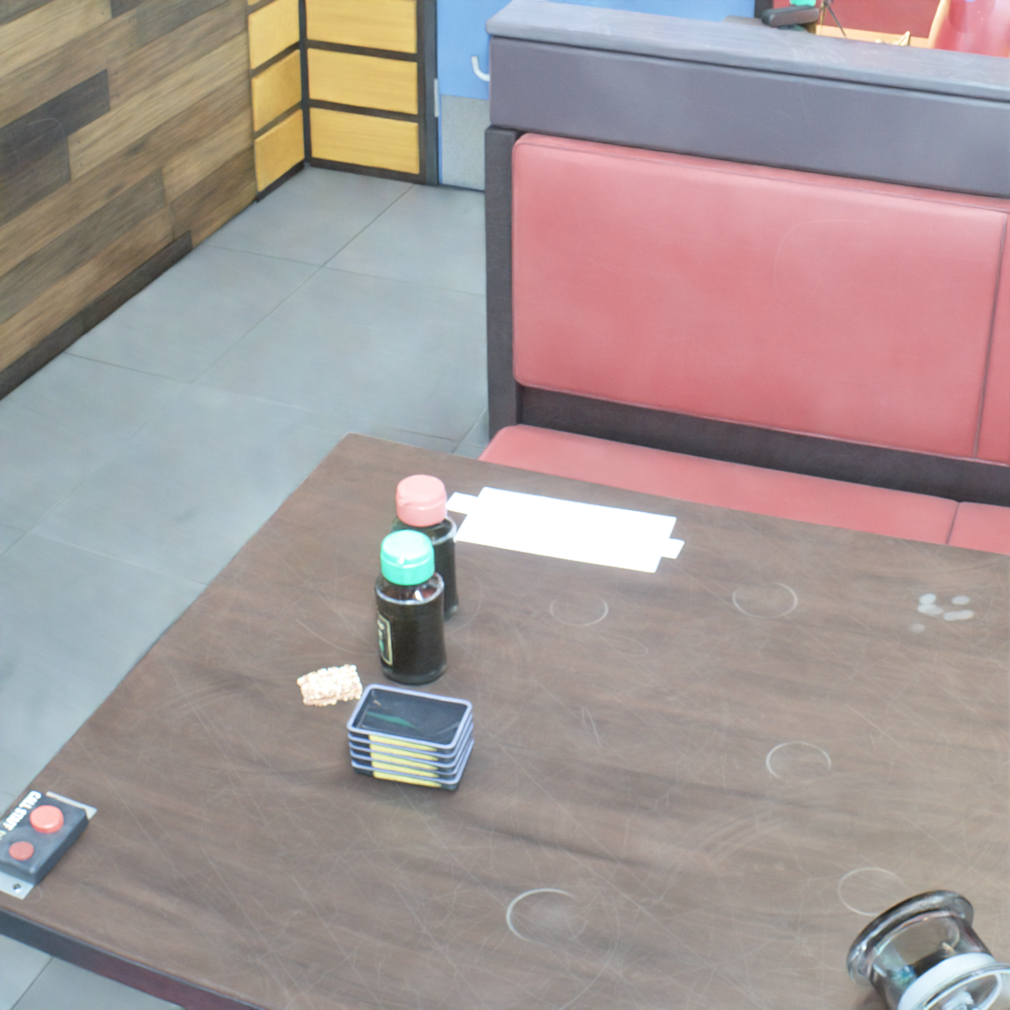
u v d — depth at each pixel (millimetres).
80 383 3352
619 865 1282
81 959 1152
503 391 2461
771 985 1161
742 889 1261
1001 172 2161
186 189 3917
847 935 1214
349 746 1398
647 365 2346
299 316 3700
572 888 1253
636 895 1250
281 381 3426
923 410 2258
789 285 2250
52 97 3333
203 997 1121
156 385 3372
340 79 4374
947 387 2237
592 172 2281
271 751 1381
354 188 4378
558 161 2290
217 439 3196
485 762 1393
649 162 2264
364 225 4168
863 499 2316
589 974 1165
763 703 1489
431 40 4280
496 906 1228
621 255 2303
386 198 4329
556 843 1302
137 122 3671
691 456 2418
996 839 1320
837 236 2210
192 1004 1129
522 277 2363
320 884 1233
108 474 3043
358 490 1788
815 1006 1141
